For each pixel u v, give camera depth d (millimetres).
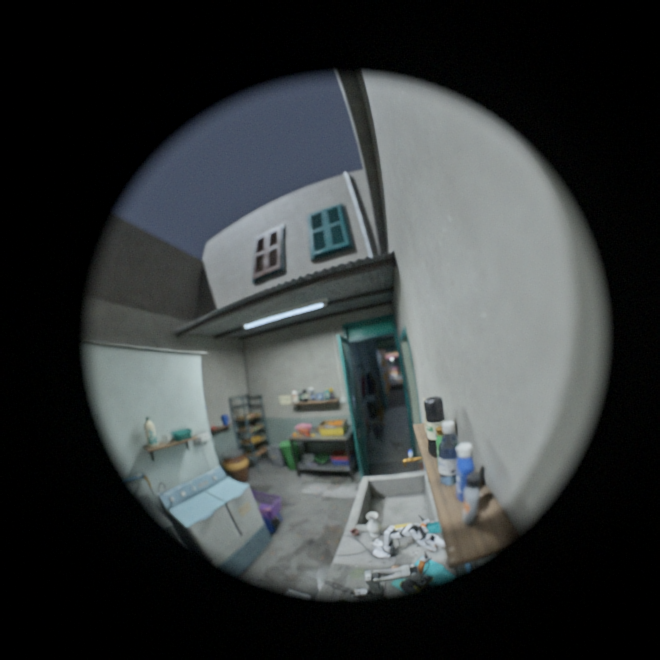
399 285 1583
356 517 828
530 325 177
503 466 233
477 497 203
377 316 3086
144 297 2721
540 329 157
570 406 98
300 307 1970
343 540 628
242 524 896
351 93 361
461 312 427
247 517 987
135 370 836
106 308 976
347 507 1660
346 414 2987
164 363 1138
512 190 125
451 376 596
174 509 578
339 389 3078
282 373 3395
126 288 2188
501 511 180
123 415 622
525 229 136
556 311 123
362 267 1480
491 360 306
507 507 172
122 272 2026
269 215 4209
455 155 194
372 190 1059
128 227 1923
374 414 3547
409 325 1511
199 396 1446
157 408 958
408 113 226
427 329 873
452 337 533
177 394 1203
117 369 668
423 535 395
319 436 2624
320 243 3513
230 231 4618
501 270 219
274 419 3313
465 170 195
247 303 1752
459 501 274
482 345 340
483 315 315
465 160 179
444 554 377
